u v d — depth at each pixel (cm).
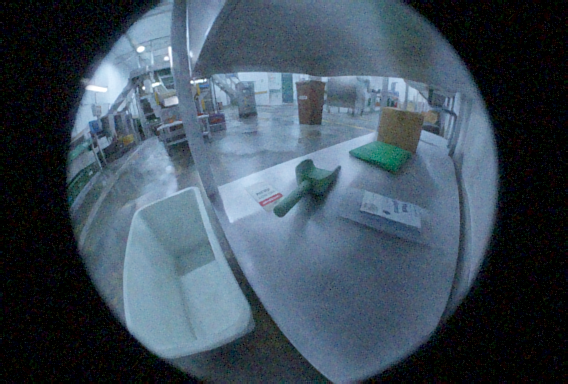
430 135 109.8
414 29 5.9
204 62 20.0
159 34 388.2
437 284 14.0
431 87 64.7
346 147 71.9
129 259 19.9
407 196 35.9
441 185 38.3
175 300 27.4
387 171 49.0
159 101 188.5
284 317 16.0
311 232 29.2
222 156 131.6
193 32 15.8
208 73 29.2
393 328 11.3
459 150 55.4
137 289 16.8
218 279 39.4
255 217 33.8
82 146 86.7
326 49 18.7
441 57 8.2
